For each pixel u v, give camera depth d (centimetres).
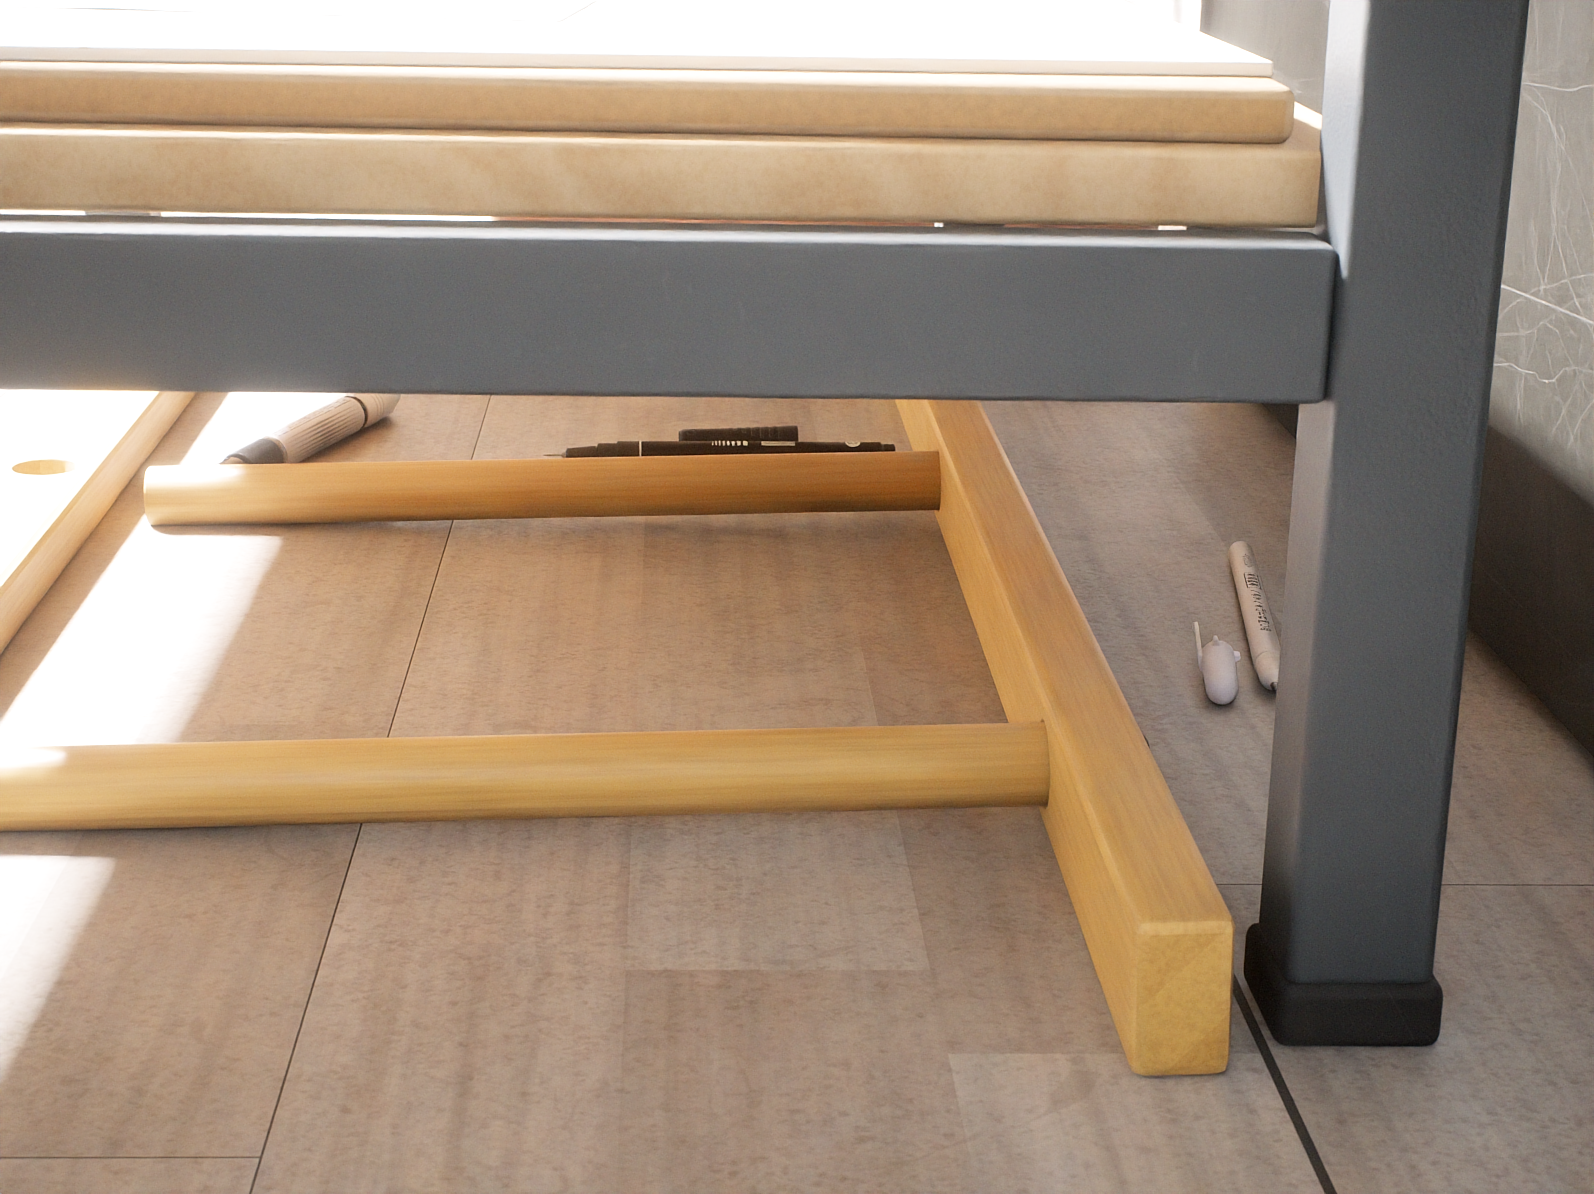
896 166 50.3
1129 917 51.5
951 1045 53.0
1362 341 49.1
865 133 51.0
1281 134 51.2
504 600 81.0
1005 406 107.8
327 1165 48.0
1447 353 49.3
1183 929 50.9
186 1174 47.6
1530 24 72.6
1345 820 51.9
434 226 49.3
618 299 48.8
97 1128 49.1
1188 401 49.9
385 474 87.9
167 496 87.5
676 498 88.2
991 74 52.1
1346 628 50.8
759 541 87.9
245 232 48.3
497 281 48.6
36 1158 48.0
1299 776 52.0
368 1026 53.3
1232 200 50.8
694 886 60.4
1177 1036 51.5
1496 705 73.6
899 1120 50.0
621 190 50.2
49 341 48.6
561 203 50.2
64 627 77.6
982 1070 52.0
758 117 50.8
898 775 62.5
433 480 87.9
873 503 88.7
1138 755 59.3
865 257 48.8
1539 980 56.5
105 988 54.7
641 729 70.3
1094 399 49.8
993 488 81.7
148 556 84.8
